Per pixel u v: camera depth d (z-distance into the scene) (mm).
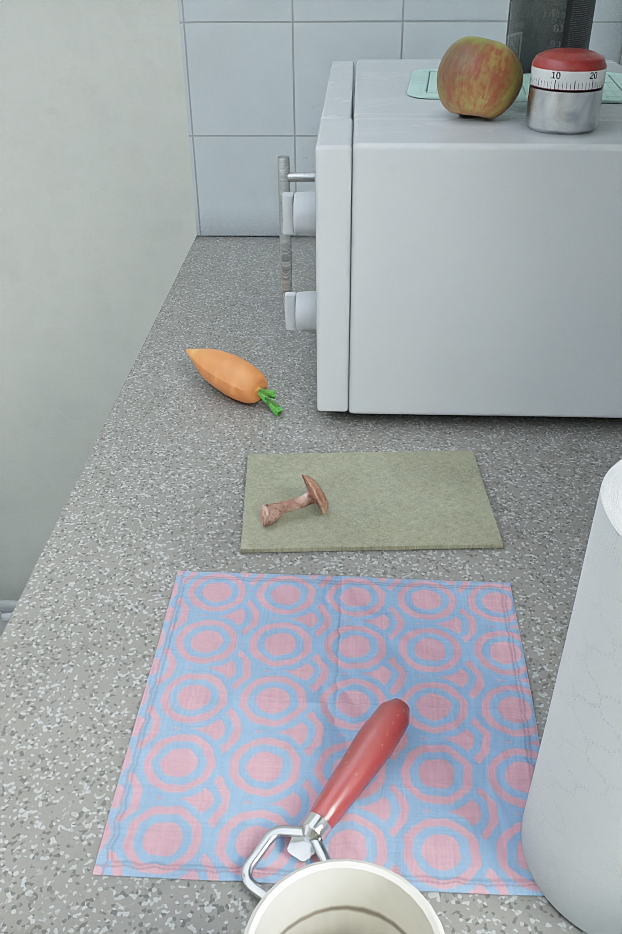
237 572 675
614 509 349
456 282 773
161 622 629
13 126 1276
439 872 464
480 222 743
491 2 1152
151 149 1286
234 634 616
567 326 791
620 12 1151
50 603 646
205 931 439
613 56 1181
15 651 605
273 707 560
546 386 826
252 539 702
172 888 458
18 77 1238
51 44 1212
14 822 492
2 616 1690
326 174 728
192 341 1028
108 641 613
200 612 635
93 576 672
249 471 785
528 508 742
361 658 596
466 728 544
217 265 1241
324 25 1177
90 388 1515
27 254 1385
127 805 500
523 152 709
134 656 600
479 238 750
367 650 602
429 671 585
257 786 510
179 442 837
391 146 712
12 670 590
